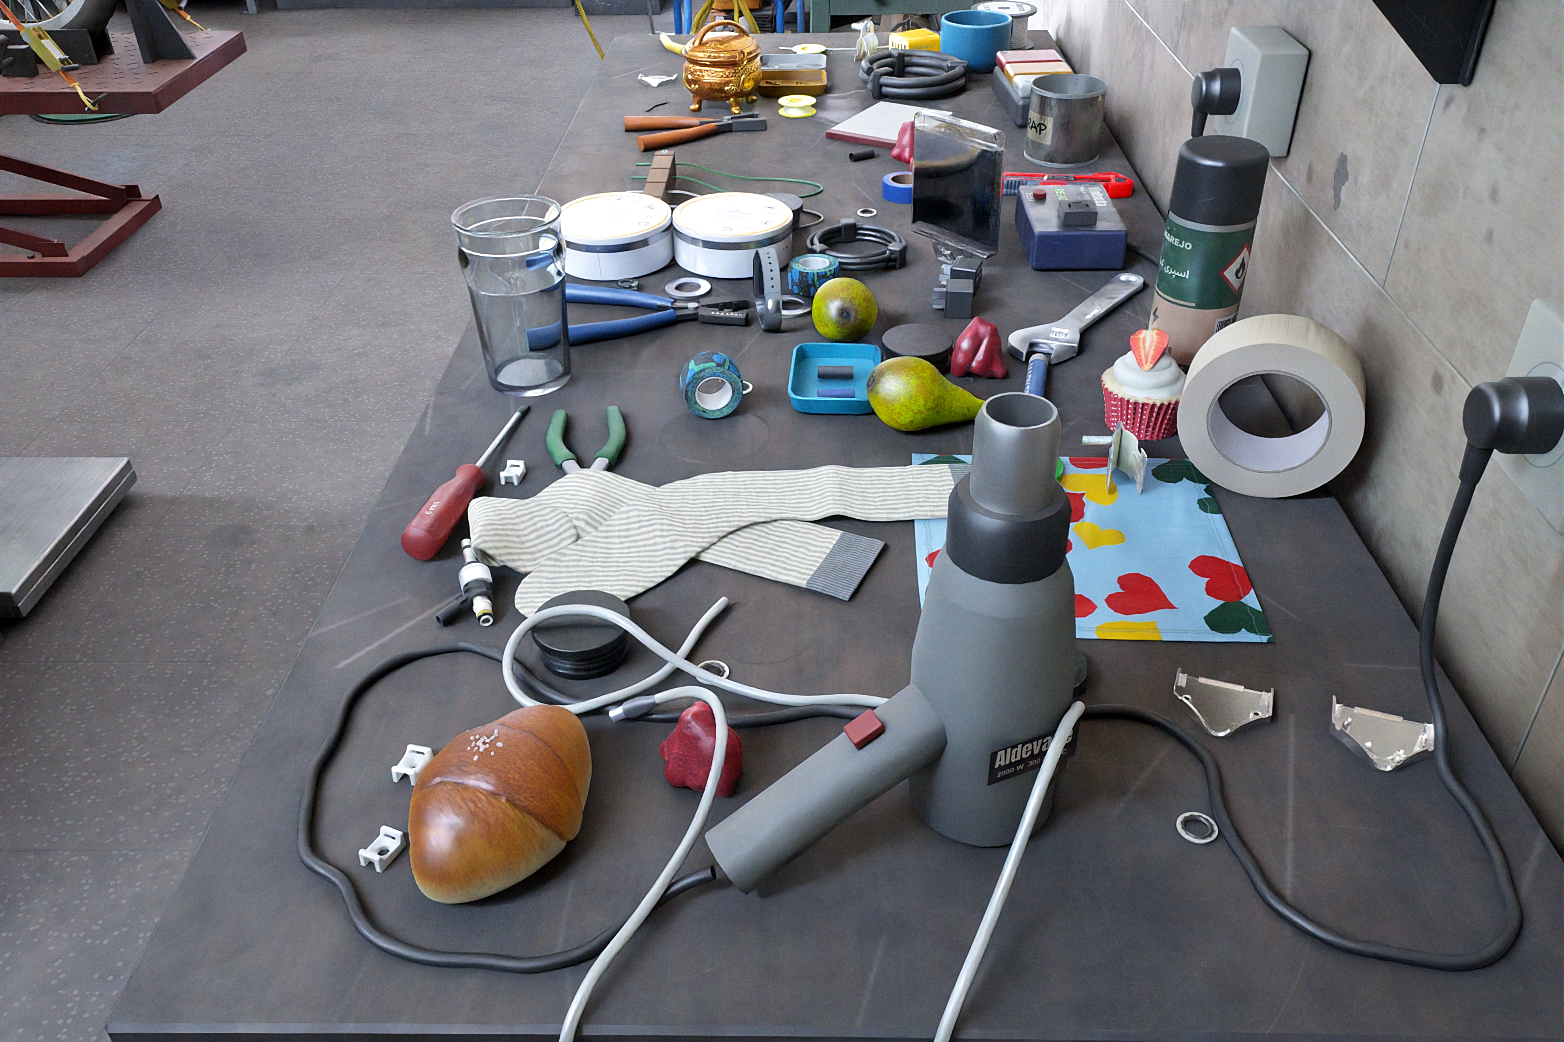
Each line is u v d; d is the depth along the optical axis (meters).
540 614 0.762
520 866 0.619
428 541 0.852
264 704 2.023
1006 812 0.631
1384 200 0.869
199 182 4.049
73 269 3.425
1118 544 0.866
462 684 0.762
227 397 2.868
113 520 2.464
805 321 1.168
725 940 0.608
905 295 1.211
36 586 2.209
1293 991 0.580
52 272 3.431
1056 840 0.655
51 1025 1.556
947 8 2.577
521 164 4.153
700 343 1.134
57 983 1.605
